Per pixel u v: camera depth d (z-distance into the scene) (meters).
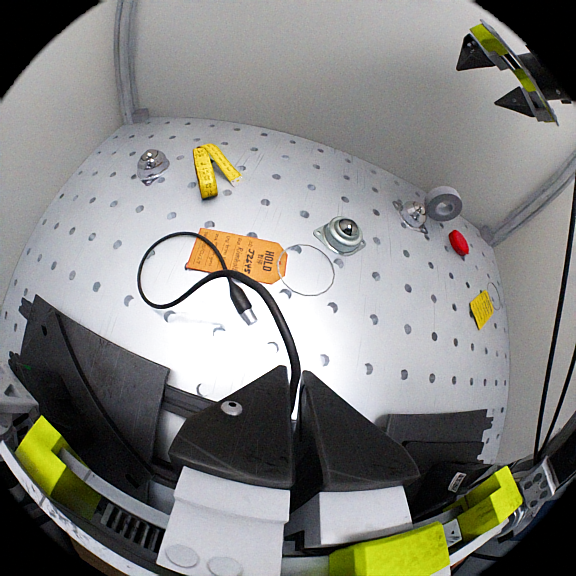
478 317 0.277
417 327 0.245
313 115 0.295
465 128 0.210
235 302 0.200
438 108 0.205
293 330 0.213
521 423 0.175
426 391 0.216
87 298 0.175
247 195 0.263
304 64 0.208
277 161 0.300
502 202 0.291
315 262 0.246
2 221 0.090
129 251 0.205
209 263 0.217
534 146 0.134
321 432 0.051
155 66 0.193
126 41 0.102
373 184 0.329
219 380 0.182
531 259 0.256
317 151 0.332
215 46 0.177
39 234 0.175
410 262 0.281
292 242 0.249
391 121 0.264
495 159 0.223
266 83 0.249
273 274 0.229
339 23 0.125
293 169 0.299
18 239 0.140
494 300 0.312
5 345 0.103
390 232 0.292
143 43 0.131
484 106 0.150
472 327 0.270
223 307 0.207
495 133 0.180
